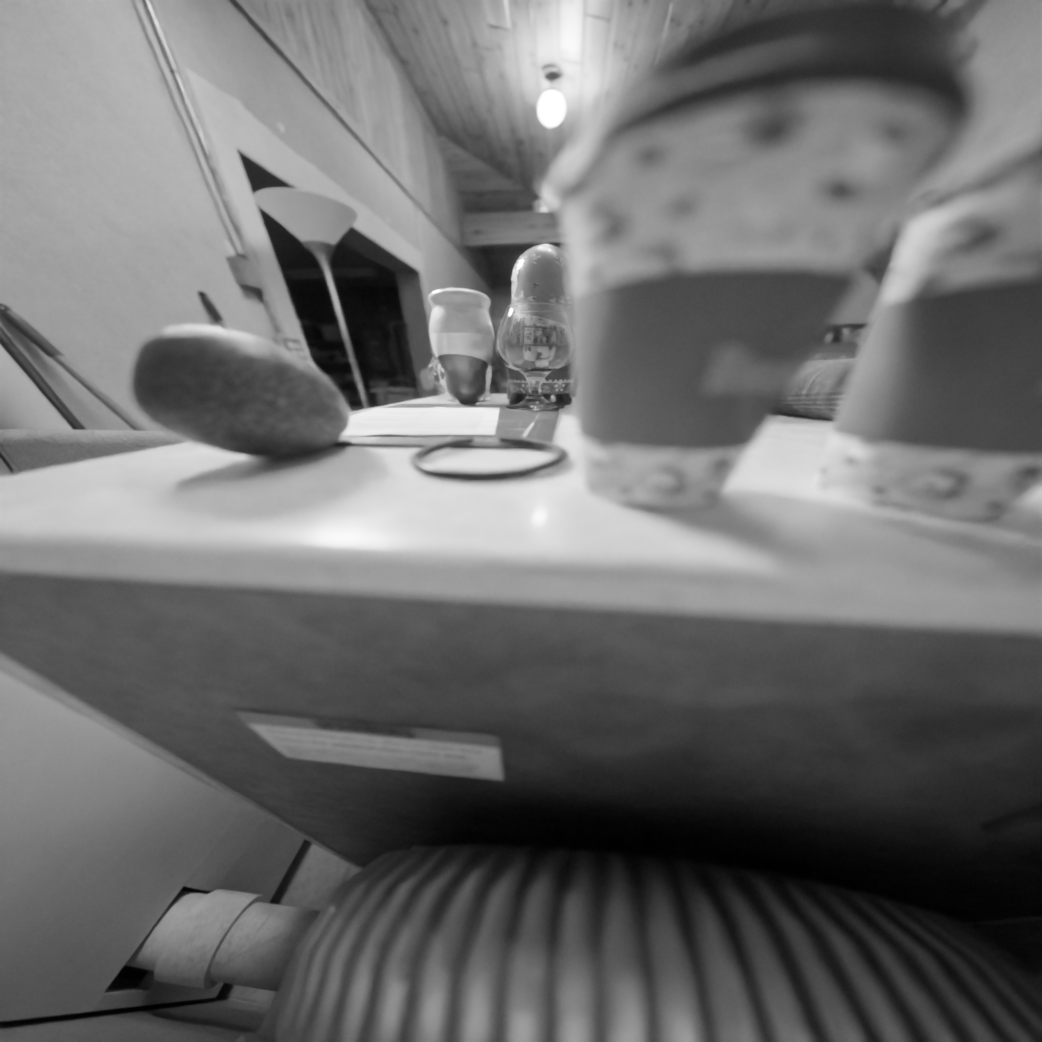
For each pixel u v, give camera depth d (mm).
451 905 146
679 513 114
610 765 165
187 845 389
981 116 1069
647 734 140
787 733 128
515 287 405
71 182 842
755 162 59
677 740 141
